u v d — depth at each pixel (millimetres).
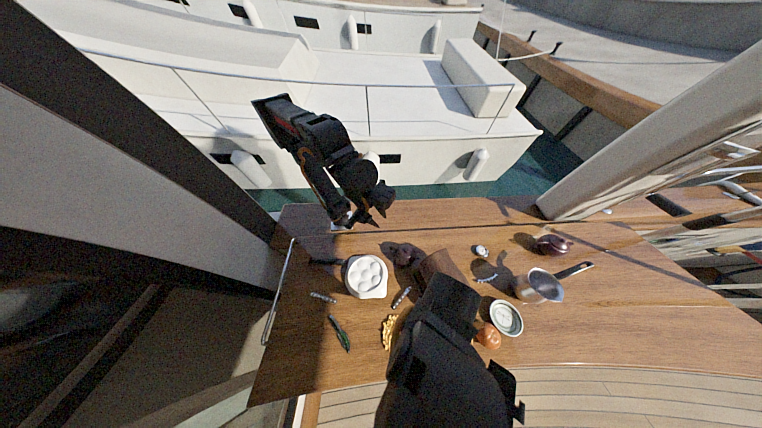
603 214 892
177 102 2536
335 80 3377
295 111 371
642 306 606
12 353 502
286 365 472
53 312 526
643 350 542
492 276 627
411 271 623
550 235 663
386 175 3020
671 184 586
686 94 522
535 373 1161
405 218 824
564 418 1075
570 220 843
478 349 507
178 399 639
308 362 476
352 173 298
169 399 617
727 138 497
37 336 516
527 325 548
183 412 657
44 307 518
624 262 687
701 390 1213
